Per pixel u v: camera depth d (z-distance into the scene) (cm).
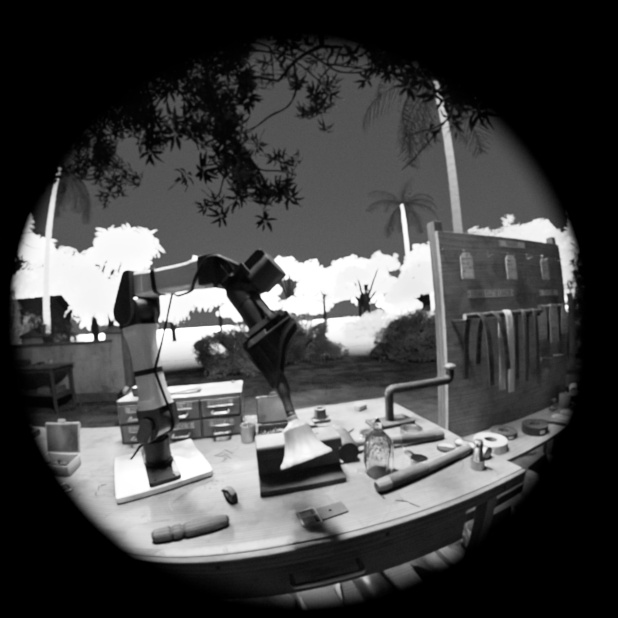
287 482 49.1
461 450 53.3
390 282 1866.0
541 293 111.5
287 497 46.5
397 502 42.3
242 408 77.6
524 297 108.7
